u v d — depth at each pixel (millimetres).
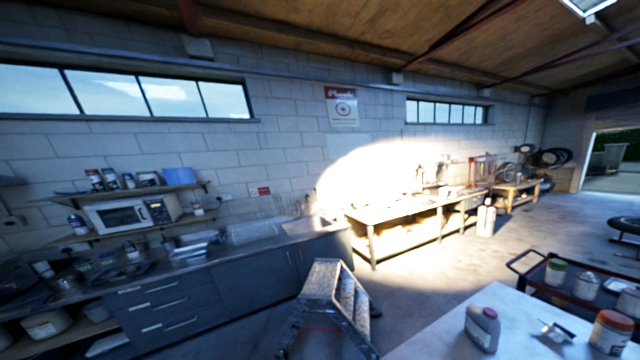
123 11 1276
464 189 3081
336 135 2248
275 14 1448
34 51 1188
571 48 2511
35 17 1164
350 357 1253
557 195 4622
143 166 1531
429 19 1698
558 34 2170
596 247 2302
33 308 974
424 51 2153
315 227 2240
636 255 2004
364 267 2247
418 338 714
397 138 2697
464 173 3654
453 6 1592
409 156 2878
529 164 4667
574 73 3364
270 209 2078
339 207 2462
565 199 4262
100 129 1382
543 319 753
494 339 622
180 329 1369
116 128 1418
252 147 1867
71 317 1257
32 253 1357
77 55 1267
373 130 2480
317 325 1512
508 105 3870
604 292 913
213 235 1849
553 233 2732
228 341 1432
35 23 1171
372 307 1510
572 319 743
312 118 2080
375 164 2612
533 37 2164
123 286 1148
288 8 1413
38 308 979
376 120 2470
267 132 1903
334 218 2032
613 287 937
